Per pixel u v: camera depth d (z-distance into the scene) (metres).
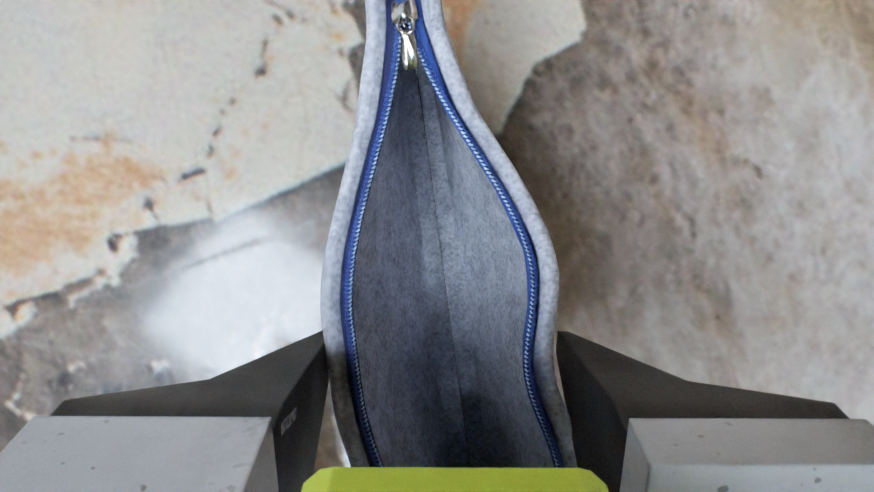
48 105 0.230
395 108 0.189
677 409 0.113
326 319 0.153
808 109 0.223
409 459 0.184
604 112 0.225
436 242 0.218
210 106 0.229
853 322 0.222
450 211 0.220
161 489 0.091
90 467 0.095
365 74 0.152
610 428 0.117
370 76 0.152
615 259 0.224
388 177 0.187
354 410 0.153
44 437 0.102
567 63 0.226
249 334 0.227
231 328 0.228
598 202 0.225
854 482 0.097
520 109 0.226
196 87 0.229
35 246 0.230
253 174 0.228
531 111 0.226
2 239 0.230
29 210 0.230
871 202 0.222
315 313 0.227
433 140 0.222
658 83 0.225
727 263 0.223
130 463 0.096
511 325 0.178
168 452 0.099
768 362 0.223
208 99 0.229
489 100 0.226
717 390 0.121
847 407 0.222
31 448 0.099
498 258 0.186
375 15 0.152
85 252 0.229
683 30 0.225
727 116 0.224
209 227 0.228
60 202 0.230
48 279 0.230
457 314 0.217
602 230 0.225
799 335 0.222
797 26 0.224
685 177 0.224
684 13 0.225
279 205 0.228
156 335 0.228
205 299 0.228
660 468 0.097
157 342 0.228
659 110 0.225
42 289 0.230
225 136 0.229
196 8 0.229
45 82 0.231
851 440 0.101
